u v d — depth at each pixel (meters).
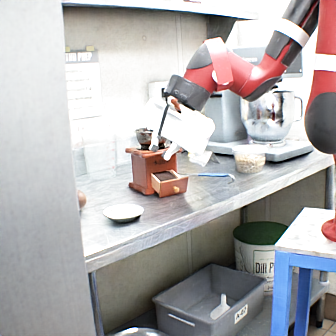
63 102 0.508
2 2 0.433
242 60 1.011
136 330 1.439
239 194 1.153
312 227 1.123
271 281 1.760
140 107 1.671
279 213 2.090
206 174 1.306
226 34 1.840
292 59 0.984
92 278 0.891
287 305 1.059
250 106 1.542
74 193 0.535
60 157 0.514
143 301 1.810
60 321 0.539
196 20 1.840
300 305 1.323
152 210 1.061
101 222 0.993
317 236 1.059
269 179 1.281
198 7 1.545
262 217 2.172
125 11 1.559
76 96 1.451
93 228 0.955
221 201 1.100
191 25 1.821
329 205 1.763
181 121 1.022
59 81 0.500
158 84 1.654
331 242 1.013
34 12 0.463
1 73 0.446
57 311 0.534
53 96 0.497
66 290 0.541
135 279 1.761
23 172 0.481
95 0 1.224
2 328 0.478
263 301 1.684
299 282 1.309
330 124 0.809
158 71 1.716
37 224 0.501
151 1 1.380
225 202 1.111
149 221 0.982
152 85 1.657
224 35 1.849
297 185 1.984
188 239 1.972
